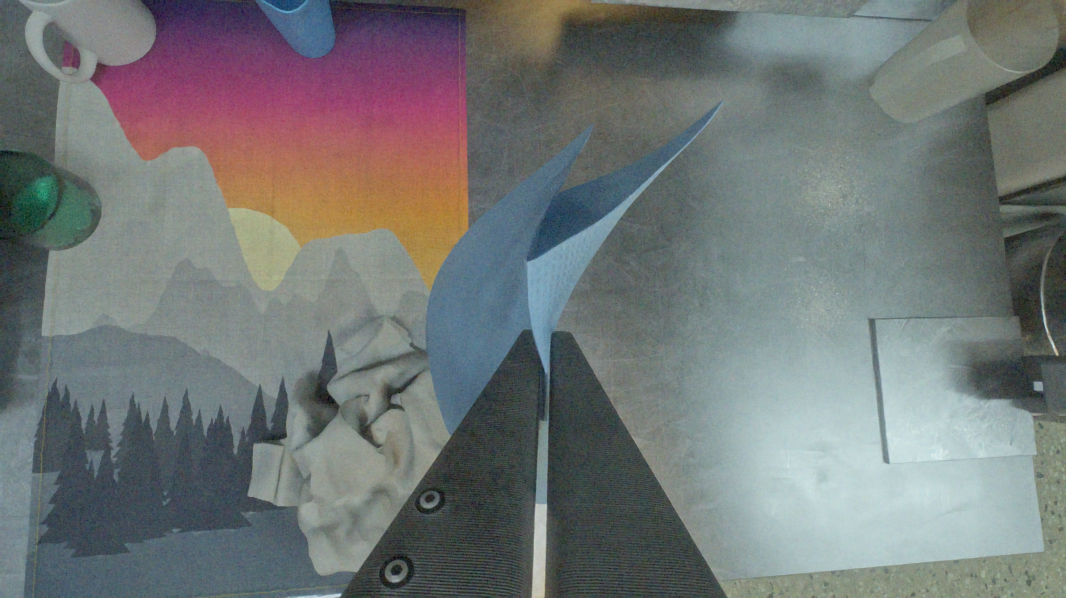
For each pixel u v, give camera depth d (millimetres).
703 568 69
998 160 899
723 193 641
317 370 555
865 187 668
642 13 655
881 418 634
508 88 621
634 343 605
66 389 522
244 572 524
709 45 662
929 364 645
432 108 605
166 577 515
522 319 133
